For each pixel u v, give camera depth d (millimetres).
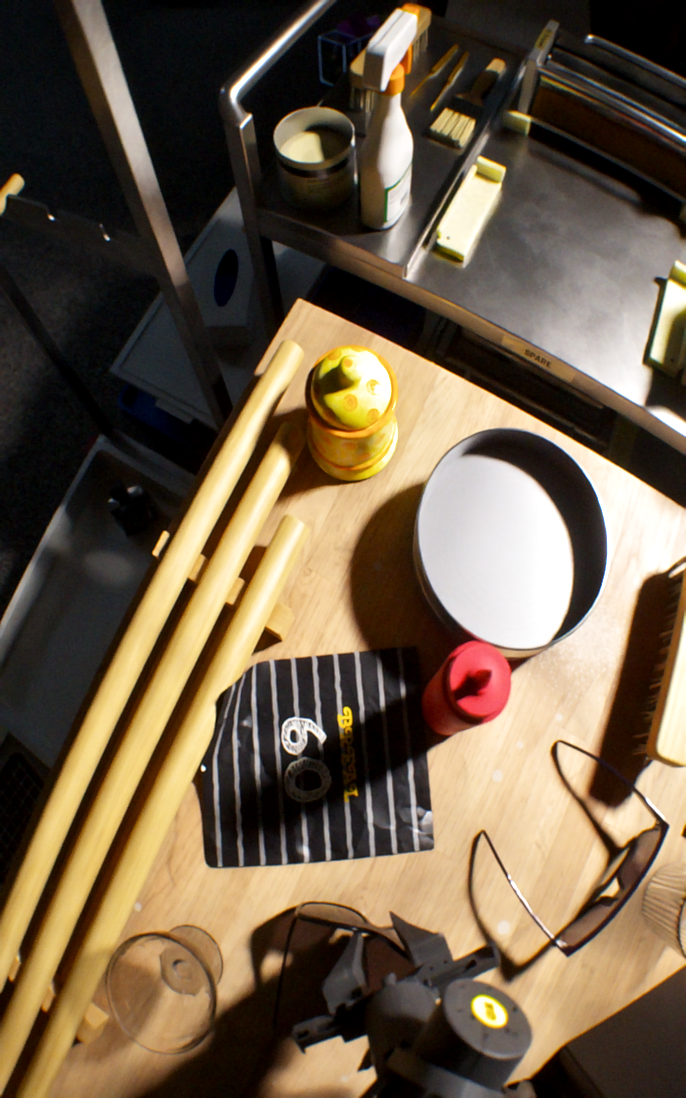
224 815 544
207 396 805
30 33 2140
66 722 1165
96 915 477
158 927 518
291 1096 471
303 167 621
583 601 557
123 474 1302
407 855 533
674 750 489
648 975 489
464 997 305
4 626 1154
